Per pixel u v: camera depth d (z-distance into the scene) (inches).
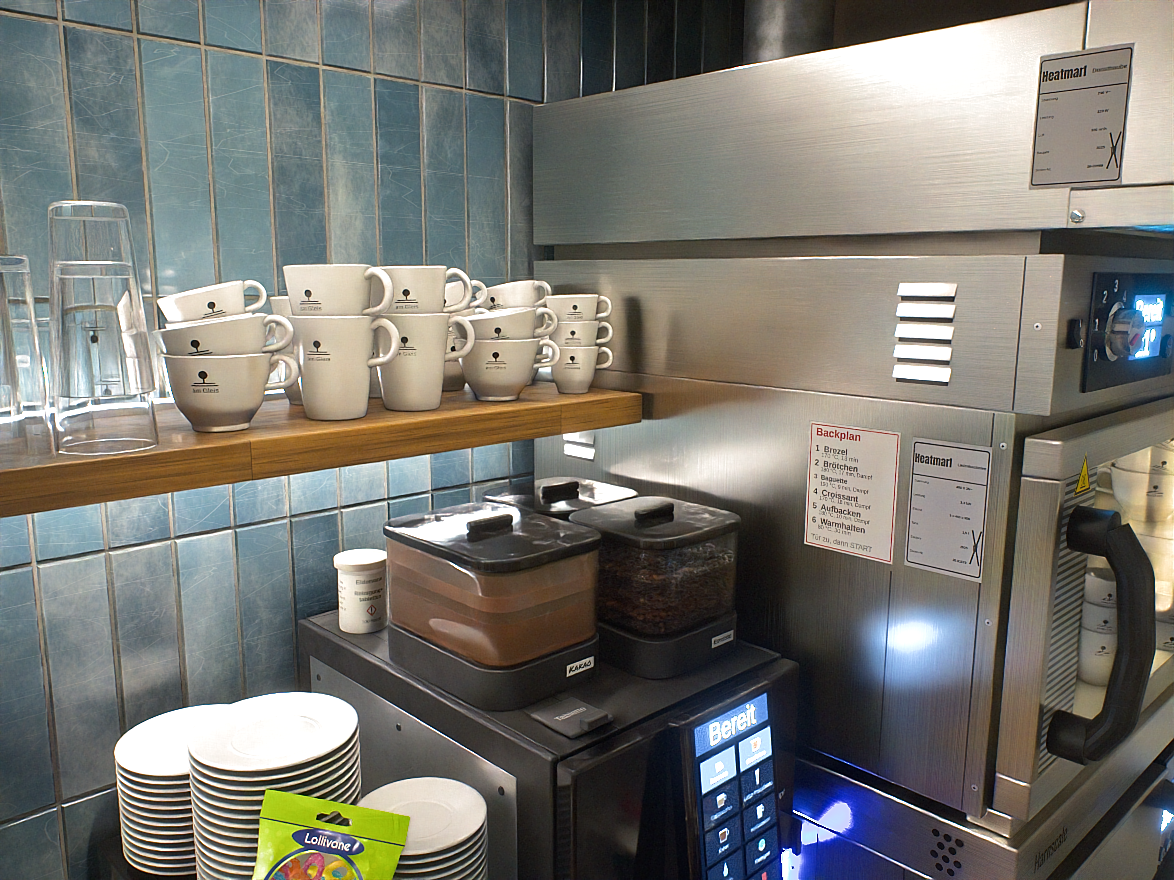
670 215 42.12
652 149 42.42
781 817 38.69
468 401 41.10
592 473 47.78
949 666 35.02
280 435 32.15
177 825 34.62
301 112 41.12
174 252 38.21
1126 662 32.10
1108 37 28.82
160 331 31.25
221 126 38.84
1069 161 30.01
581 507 40.82
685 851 33.25
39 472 26.94
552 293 48.36
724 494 41.77
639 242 44.46
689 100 40.60
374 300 37.23
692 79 40.35
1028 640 32.93
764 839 35.72
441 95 45.86
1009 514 32.94
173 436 31.85
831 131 35.92
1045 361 31.27
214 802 30.61
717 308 40.83
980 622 33.95
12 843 36.87
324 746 31.74
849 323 36.33
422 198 46.03
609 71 53.26
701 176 40.62
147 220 37.44
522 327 40.11
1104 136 29.21
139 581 38.94
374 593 41.51
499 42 47.82
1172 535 48.07
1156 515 48.40
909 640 36.07
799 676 39.99
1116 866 42.82
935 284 33.64
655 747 32.95
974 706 34.49
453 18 45.77
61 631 37.12
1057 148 30.22
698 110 40.32
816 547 38.62
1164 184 28.26
